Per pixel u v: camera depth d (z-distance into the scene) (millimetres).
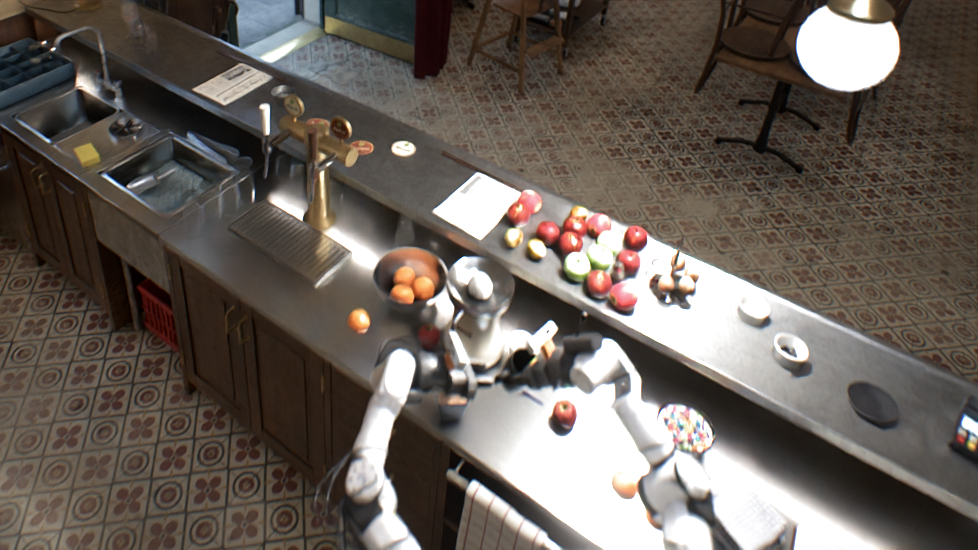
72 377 3094
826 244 4005
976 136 5020
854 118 4104
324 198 2642
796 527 1806
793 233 4073
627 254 2252
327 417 2389
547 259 2317
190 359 2900
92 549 2510
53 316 3369
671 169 4549
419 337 2218
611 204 4230
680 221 4124
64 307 3417
